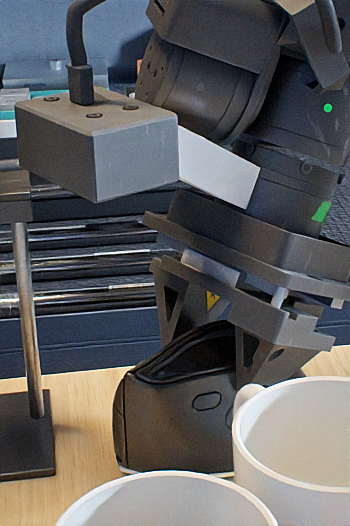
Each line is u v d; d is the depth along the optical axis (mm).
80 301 971
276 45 550
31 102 530
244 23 544
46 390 678
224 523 448
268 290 560
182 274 589
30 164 532
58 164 511
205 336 602
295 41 538
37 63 1741
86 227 1098
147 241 1108
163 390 579
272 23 547
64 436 643
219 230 582
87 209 1156
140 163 502
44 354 942
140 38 1762
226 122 566
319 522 443
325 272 581
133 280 1037
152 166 507
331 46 535
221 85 554
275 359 566
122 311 934
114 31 1755
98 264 1034
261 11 546
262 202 575
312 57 536
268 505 453
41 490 600
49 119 508
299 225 579
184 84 551
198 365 591
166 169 512
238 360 578
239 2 543
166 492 451
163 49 564
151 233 1100
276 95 575
